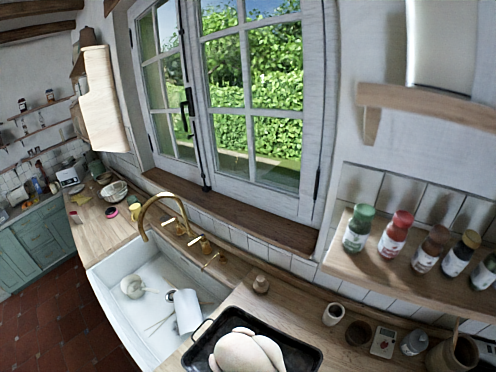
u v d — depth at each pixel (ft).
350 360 1.312
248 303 2.144
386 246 0.910
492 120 0.295
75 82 4.406
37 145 5.273
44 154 5.569
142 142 3.936
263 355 1.341
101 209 4.151
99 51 2.800
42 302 3.832
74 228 3.470
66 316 3.701
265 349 1.408
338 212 1.553
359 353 1.352
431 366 0.846
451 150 0.829
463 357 0.698
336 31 1.220
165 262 3.749
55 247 5.245
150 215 3.895
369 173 1.254
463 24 0.297
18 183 4.723
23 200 4.629
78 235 3.270
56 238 5.234
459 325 0.969
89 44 2.839
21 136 4.593
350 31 0.942
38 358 2.187
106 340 3.406
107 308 2.064
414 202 1.097
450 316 1.041
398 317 1.465
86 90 3.282
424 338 1.026
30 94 4.490
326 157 1.791
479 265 0.550
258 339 1.528
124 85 3.244
